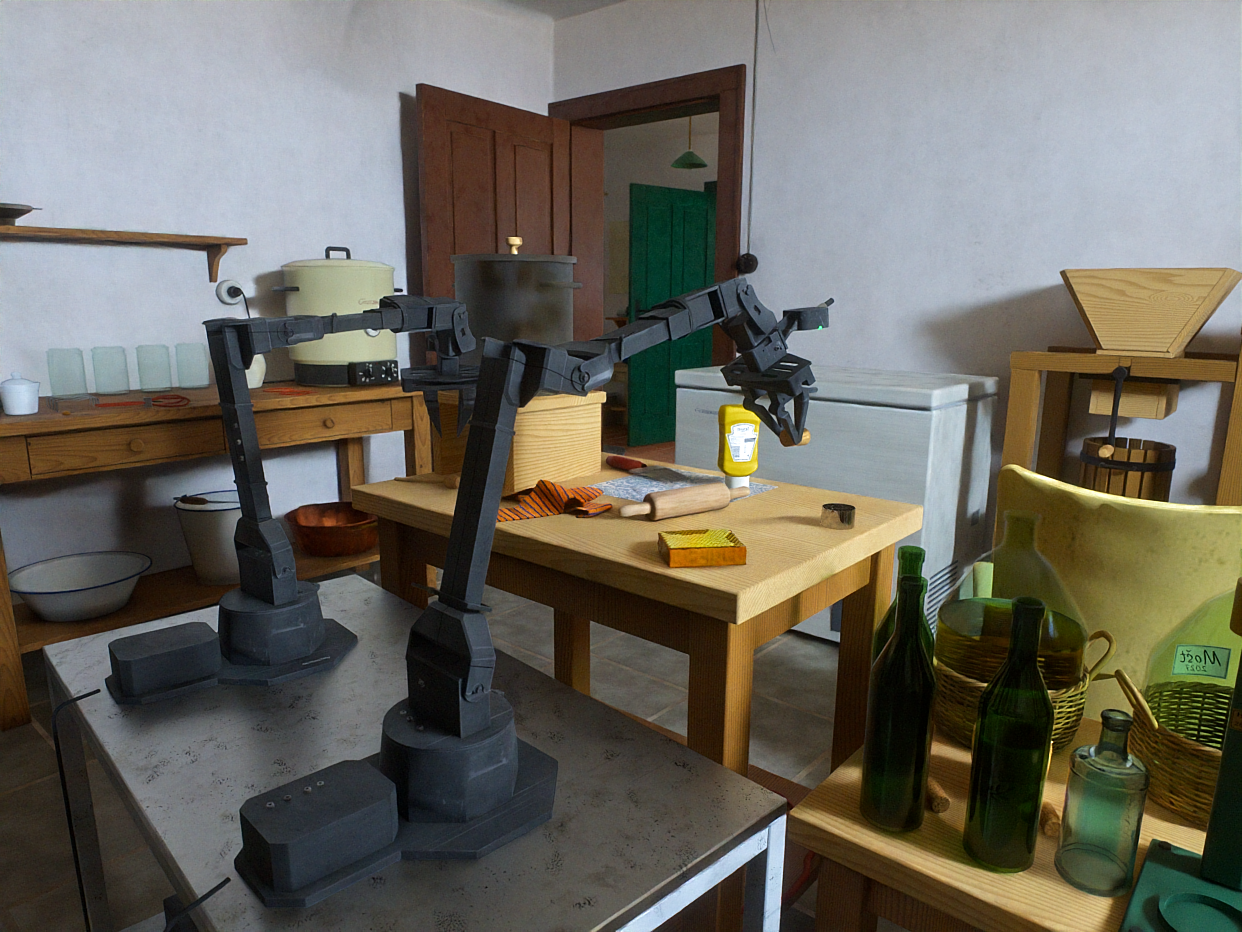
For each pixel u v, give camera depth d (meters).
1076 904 0.839
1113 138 2.489
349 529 2.911
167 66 2.666
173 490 2.880
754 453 1.415
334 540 2.910
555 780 0.818
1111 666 1.374
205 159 2.799
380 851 0.708
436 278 3.346
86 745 2.053
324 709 0.971
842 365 3.186
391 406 2.874
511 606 3.028
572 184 3.965
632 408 6.223
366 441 3.442
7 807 1.796
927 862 0.904
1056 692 1.071
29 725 2.145
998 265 2.762
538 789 0.801
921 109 2.842
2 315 2.430
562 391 0.788
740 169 3.315
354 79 3.164
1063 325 2.662
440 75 3.450
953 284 2.867
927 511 2.397
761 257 3.340
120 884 1.566
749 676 1.038
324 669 1.073
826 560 1.089
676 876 0.697
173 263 2.772
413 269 3.492
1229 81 2.284
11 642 2.094
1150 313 2.177
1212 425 2.441
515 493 1.322
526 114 3.622
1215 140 2.327
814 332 3.240
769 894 0.810
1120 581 1.325
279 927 0.631
